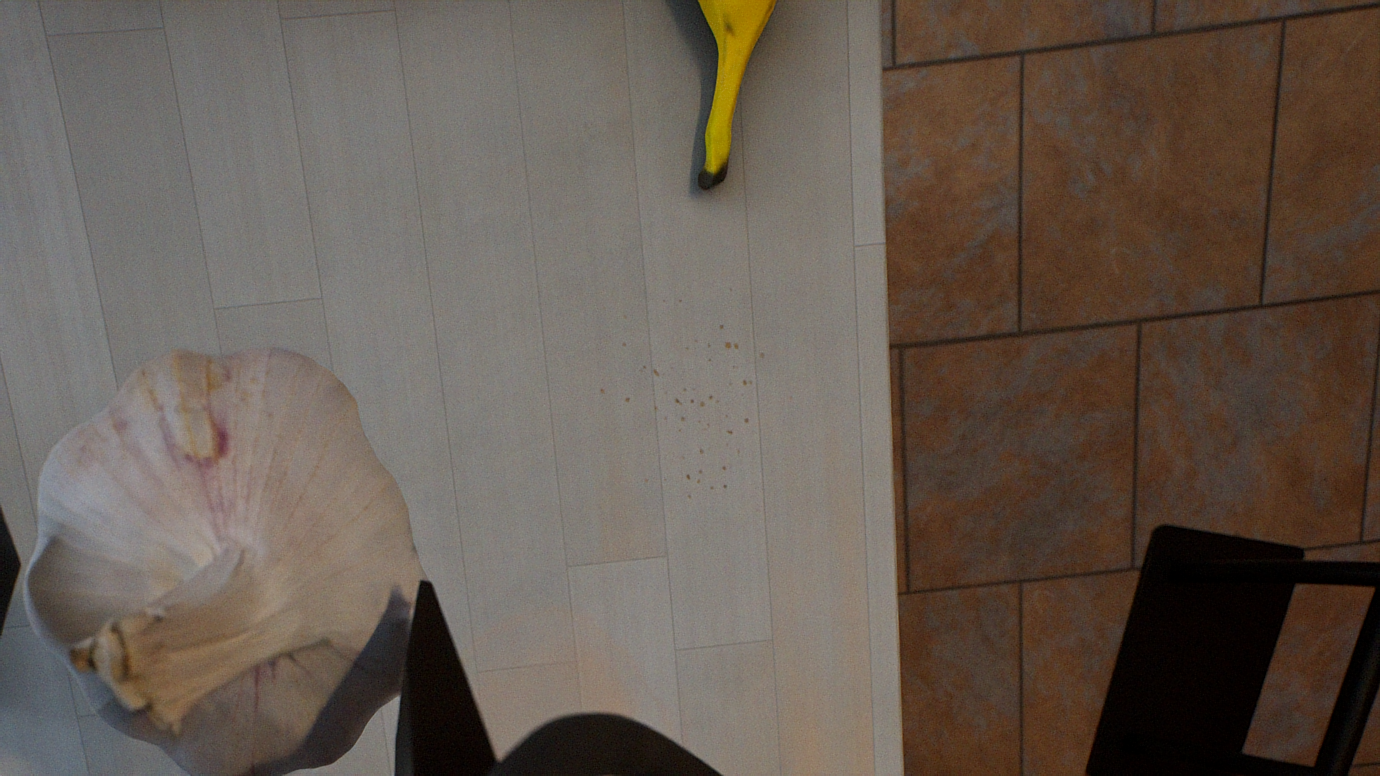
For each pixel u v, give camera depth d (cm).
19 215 33.3
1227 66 118.3
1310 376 126.3
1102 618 131.6
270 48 32.7
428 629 10.7
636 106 33.6
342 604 11.3
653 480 36.2
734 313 35.1
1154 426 126.6
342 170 33.5
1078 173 119.8
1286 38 118.1
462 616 36.9
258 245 33.9
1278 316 124.6
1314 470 128.9
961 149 118.5
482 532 36.3
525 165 33.8
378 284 34.3
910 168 118.6
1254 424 127.2
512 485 36.0
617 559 36.8
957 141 118.3
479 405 35.4
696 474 36.3
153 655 8.4
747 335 35.3
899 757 39.0
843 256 34.9
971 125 118.0
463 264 34.3
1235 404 126.6
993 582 129.9
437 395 35.2
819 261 34.9
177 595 9.6
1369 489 129.8
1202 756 121.4
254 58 32.7
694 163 34.0
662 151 33.9
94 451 10.7
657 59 33.3
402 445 35.5
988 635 131.3
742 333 35.3
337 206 33.7
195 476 10.7
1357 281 124.2
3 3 32.1
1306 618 133.0
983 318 122.7
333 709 12.2
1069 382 124.9
